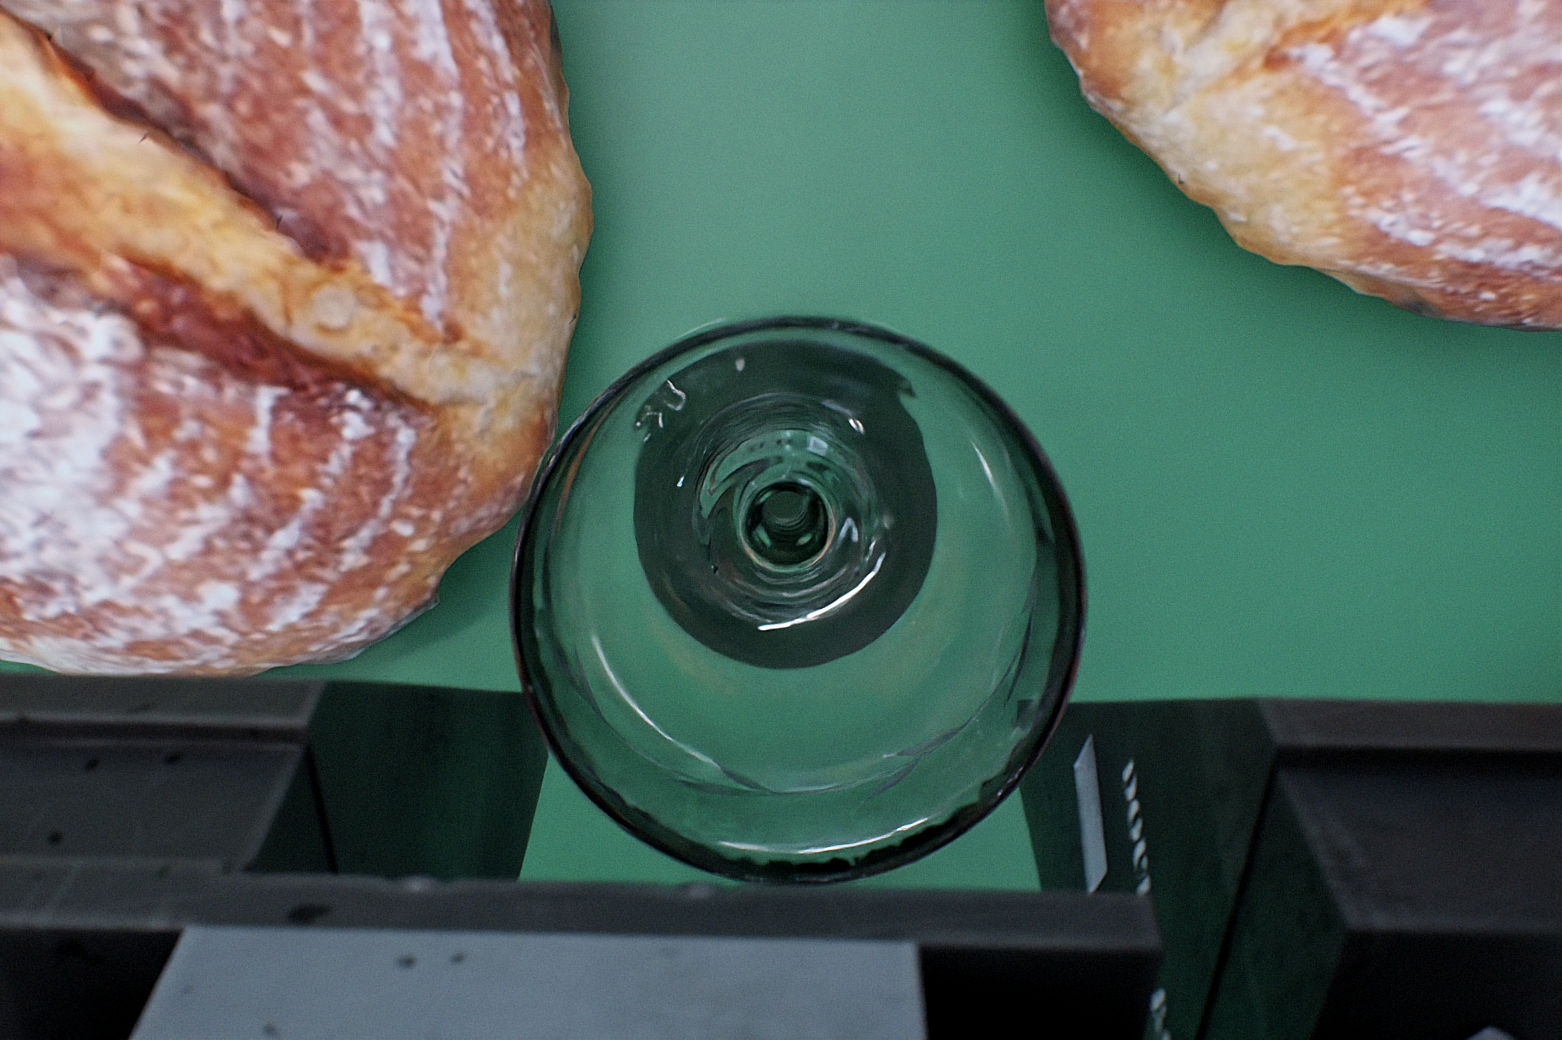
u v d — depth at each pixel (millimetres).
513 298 263
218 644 263
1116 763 132
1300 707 93
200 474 234
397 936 73
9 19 199
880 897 76
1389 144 244
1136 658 322
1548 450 315
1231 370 312
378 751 107
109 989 77
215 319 220
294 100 221
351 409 239
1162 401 313
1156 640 322
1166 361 312
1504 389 313
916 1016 69
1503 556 319
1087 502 317
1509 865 83
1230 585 320
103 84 203
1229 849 99
